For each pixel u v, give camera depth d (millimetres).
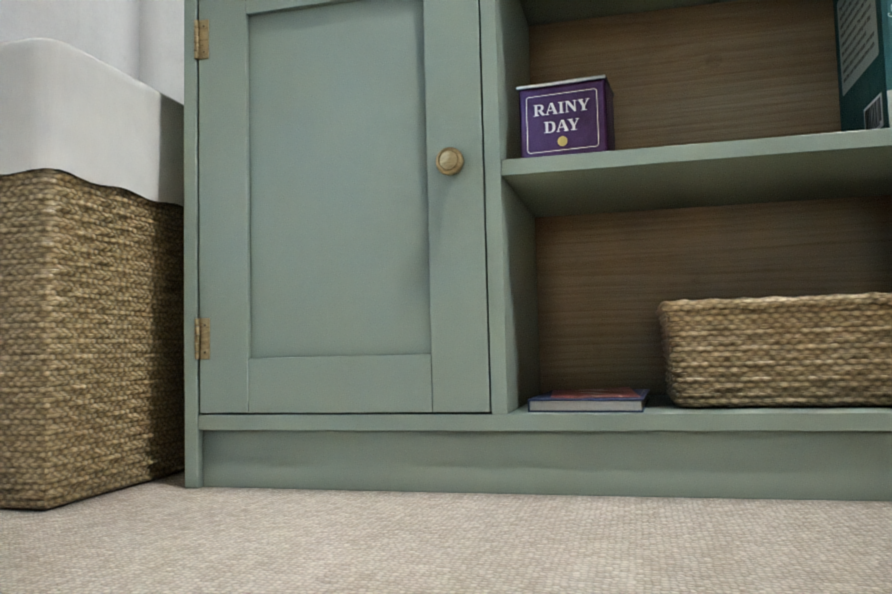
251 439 908
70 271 825
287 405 889
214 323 917
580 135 844
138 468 940
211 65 938
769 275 1045
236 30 932
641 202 1027
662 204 1045
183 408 1036
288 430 897
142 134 938
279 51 925
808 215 1037
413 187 874
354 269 886
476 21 858
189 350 921
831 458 754
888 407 787
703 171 848
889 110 784
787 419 757
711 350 823
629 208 1070
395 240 876
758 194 989
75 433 830
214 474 918
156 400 976
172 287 1013
